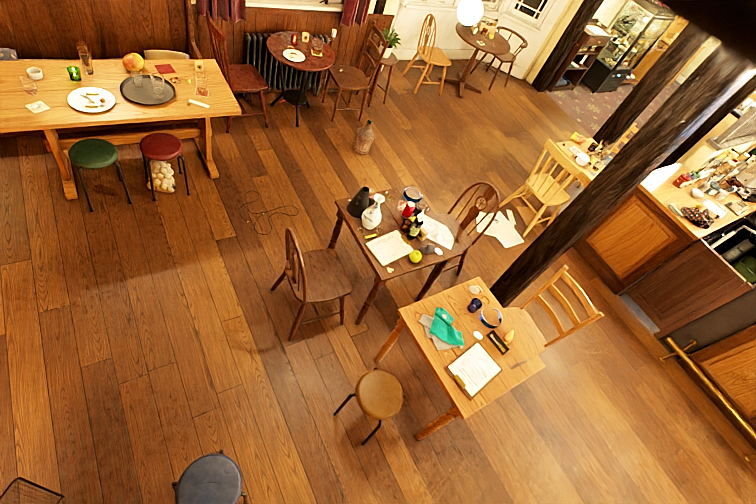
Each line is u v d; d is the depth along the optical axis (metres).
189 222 3.287
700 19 0.288
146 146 3.041
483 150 5.149
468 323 2.557
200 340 2.755
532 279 3.285
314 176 4.010
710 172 4.071
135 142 3.301
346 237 3.660
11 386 2.304
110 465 2.219
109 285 2.802
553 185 4.291
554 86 6.690
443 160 4.779
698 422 3.536
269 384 2.711
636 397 3.508
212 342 2.770
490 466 2.802
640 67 7.929
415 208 2.939
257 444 2.481
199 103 3.057
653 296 3.944
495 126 5.593
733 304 3.447
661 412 3.488
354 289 3.352
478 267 3.902
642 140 2.283
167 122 3.761
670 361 3.877
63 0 3.073
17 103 2.585
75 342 2.531
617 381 3.554
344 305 2.966
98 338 2.582
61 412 2.298
